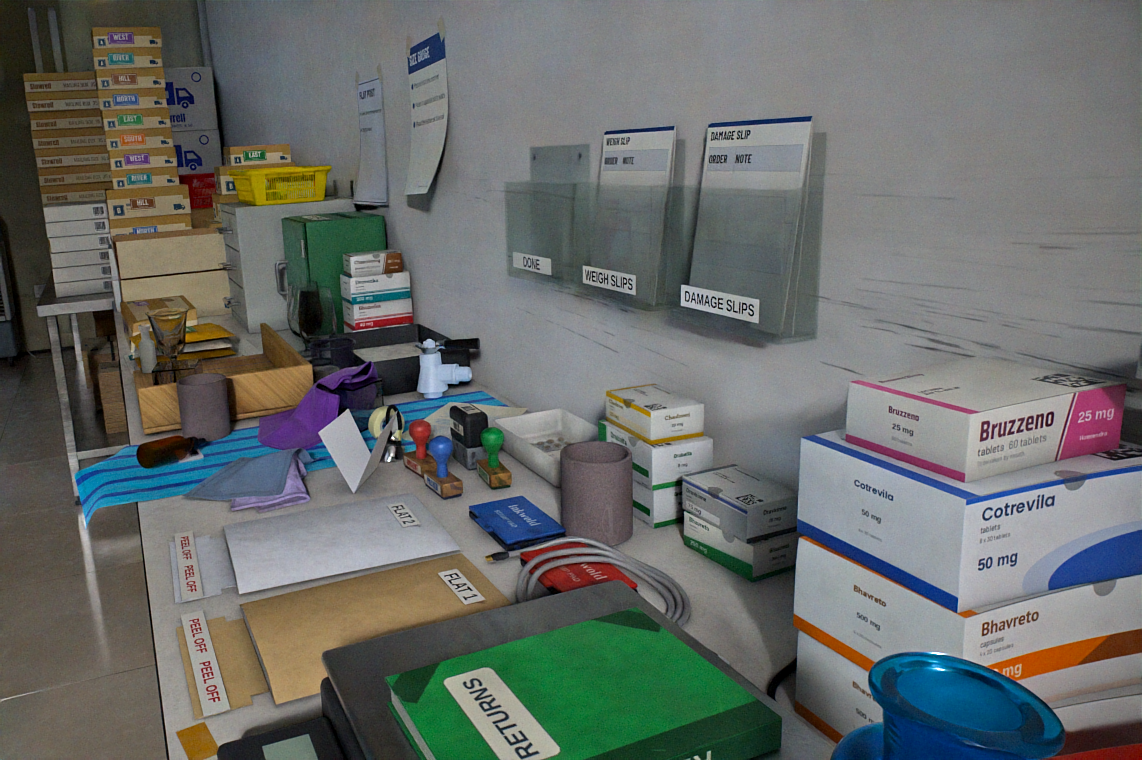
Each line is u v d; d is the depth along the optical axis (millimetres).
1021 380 592
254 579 929
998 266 675
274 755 609
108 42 2624
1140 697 585
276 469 1200
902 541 566
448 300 1787
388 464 1266
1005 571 542
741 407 978
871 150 770
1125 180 596
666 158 1030
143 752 1818
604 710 558
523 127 1381
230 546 997
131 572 2624
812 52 818
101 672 2115
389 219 2087
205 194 3990
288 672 750
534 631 692
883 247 772
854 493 598
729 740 527
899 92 737
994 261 678
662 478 993
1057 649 566
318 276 2017
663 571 911
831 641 631
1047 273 643
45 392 4817
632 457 1025
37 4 5464
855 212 796
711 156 955
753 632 791
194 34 4583
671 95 1023
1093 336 622
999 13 654
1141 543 573
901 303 762
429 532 1009
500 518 1027
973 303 698
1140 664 592
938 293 726
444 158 1708
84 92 3680
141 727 1899
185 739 694
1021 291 662
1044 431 559
